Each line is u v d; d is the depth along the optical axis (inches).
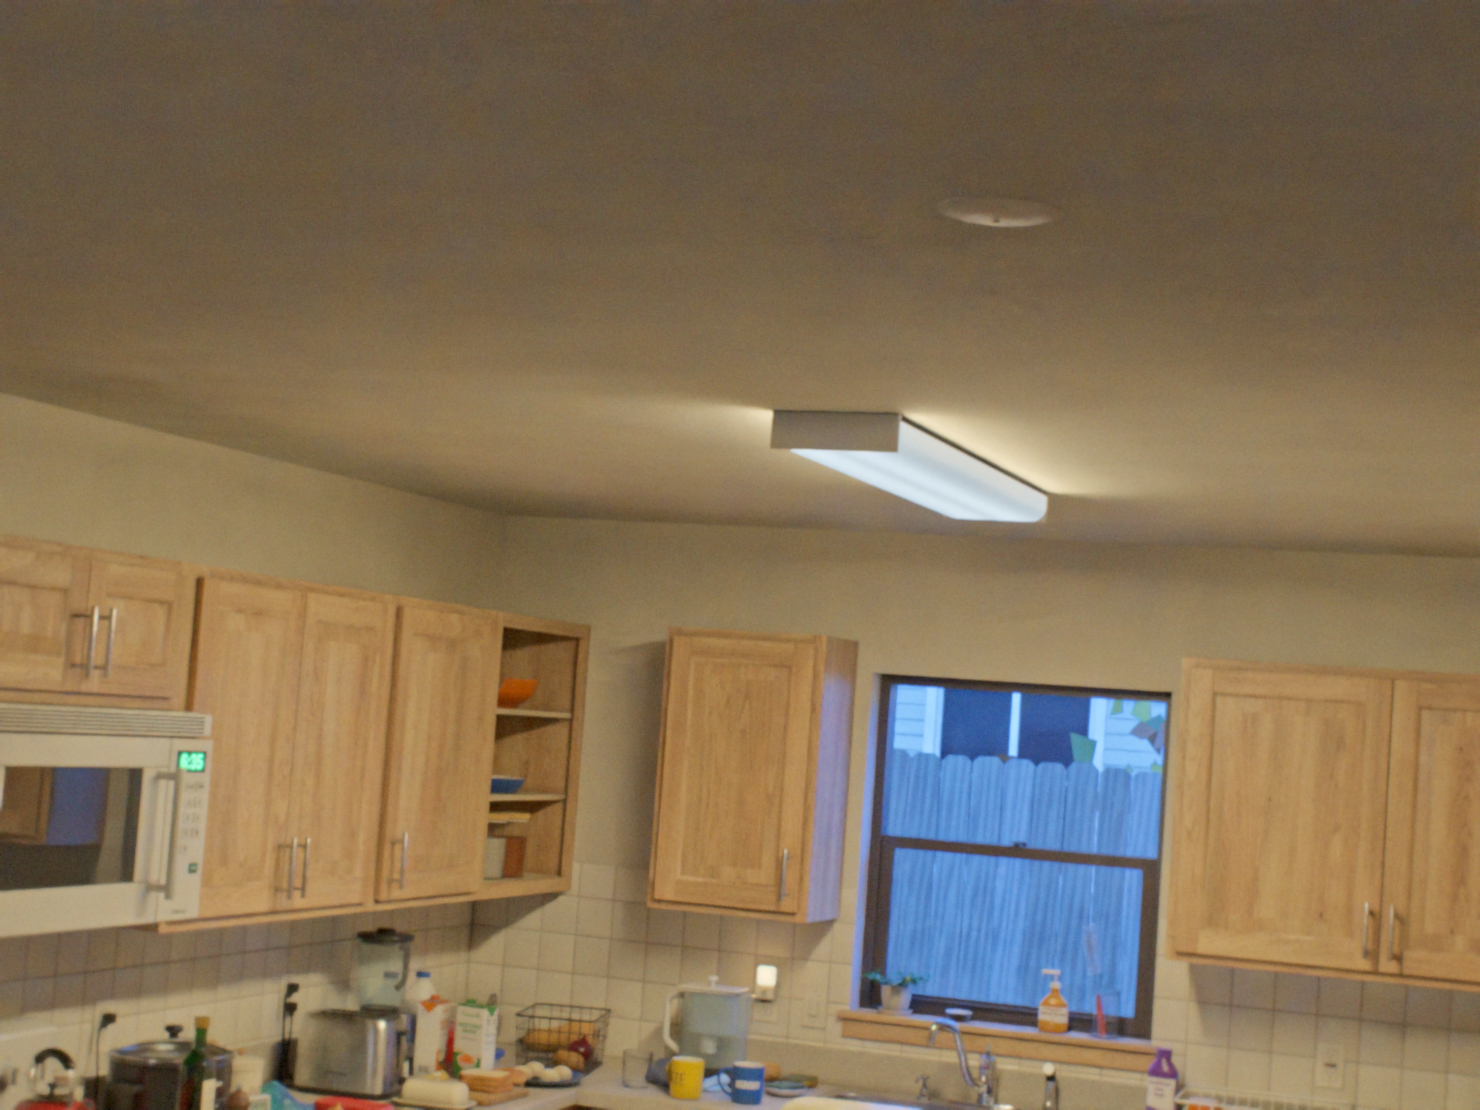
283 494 235.19
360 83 86.84
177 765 191.21
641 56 80.56
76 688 183.01
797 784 254.07
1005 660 260.88
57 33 83.04
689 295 125.63
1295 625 250.99
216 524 224.13
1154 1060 251.37
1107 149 88.51
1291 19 71.37
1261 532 234.34
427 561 264.50
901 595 265.39
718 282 121.27
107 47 84.41
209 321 146.94
